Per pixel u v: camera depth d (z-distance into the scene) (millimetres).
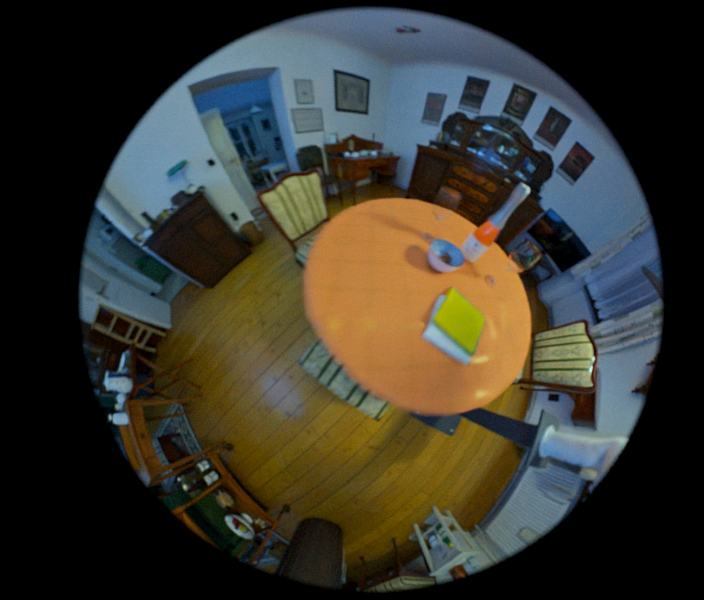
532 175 725
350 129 1244
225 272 1161
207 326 895
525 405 729
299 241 1475
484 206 1295
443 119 953
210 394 624
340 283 357
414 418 767
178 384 538
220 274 1090
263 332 965
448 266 336
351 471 552
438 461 589
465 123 741
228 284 1141
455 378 263
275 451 548
